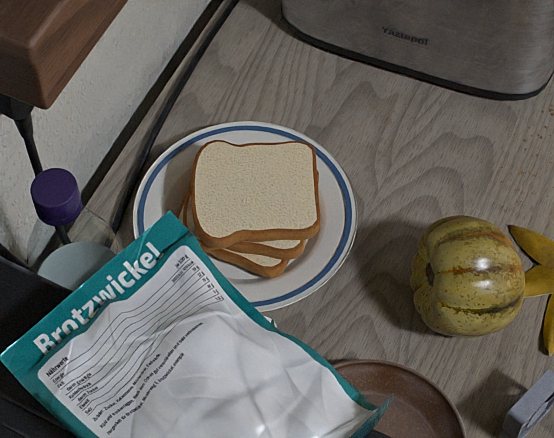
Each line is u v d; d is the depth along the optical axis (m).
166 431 0.610
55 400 0.626
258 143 1.013
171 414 0.613
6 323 0.684
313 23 1.103
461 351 0.960
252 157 1.005
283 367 0.637
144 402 0.624
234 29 1.148
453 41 1.047
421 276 0.955
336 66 1.121
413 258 0.965
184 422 0.610
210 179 0.994
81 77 0.987
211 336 0.635
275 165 1.000
